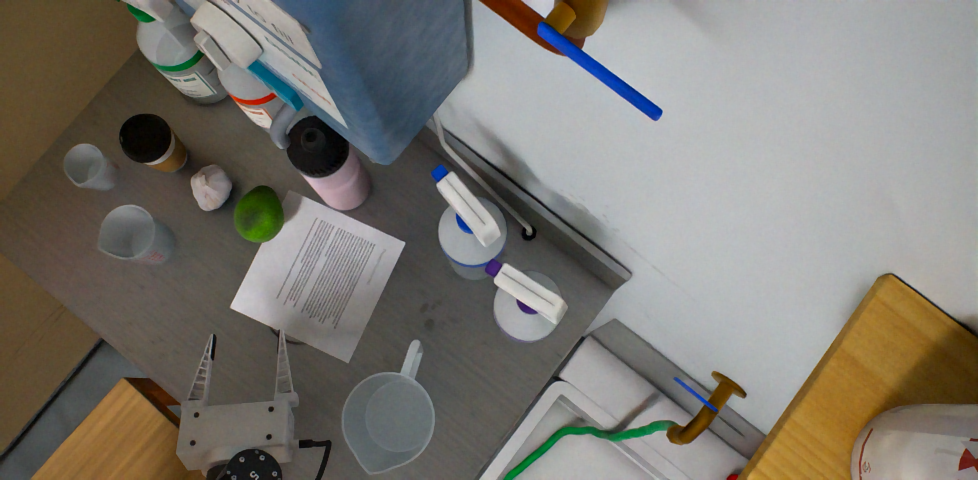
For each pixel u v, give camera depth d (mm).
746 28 438
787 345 879
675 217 774
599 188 860
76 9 1128
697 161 629
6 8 1025
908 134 420
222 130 1196
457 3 630
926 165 432
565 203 1007
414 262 1167
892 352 554
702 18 458
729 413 1445
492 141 993
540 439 1980
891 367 552
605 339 1703
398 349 1148
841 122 452
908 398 549
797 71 440
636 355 1603
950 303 545
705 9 449
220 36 618
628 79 590
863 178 486
